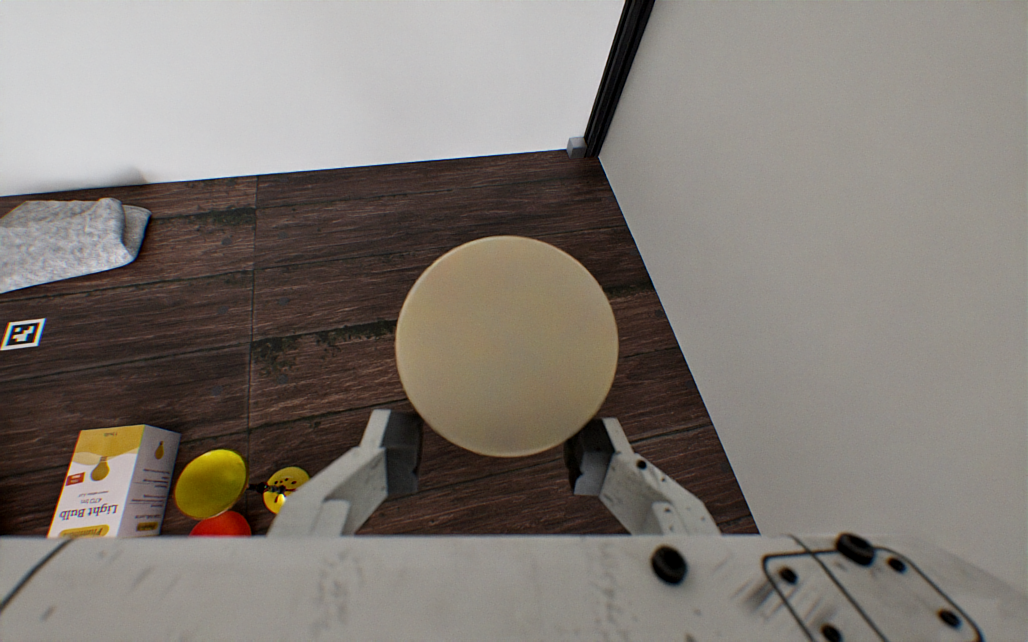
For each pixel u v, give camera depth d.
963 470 0.286
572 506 0.492
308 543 0.068
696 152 0.497
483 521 0.475
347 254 0.611
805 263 0.379
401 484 0.108
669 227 0.577
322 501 0.083
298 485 0.462
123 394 0.493
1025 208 0.235
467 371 0.113
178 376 0.509
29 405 0.477
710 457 0.535
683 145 0.518
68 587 0.058
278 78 0.532
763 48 0.384
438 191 0.682
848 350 0.352
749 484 0.504
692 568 0.072
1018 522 0.262
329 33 0.498
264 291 0.571
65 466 0.455
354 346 0.550
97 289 0.547
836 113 0.329
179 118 0.549
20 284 0.524
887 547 0.081
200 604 0.058
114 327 0.527
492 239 0.121
